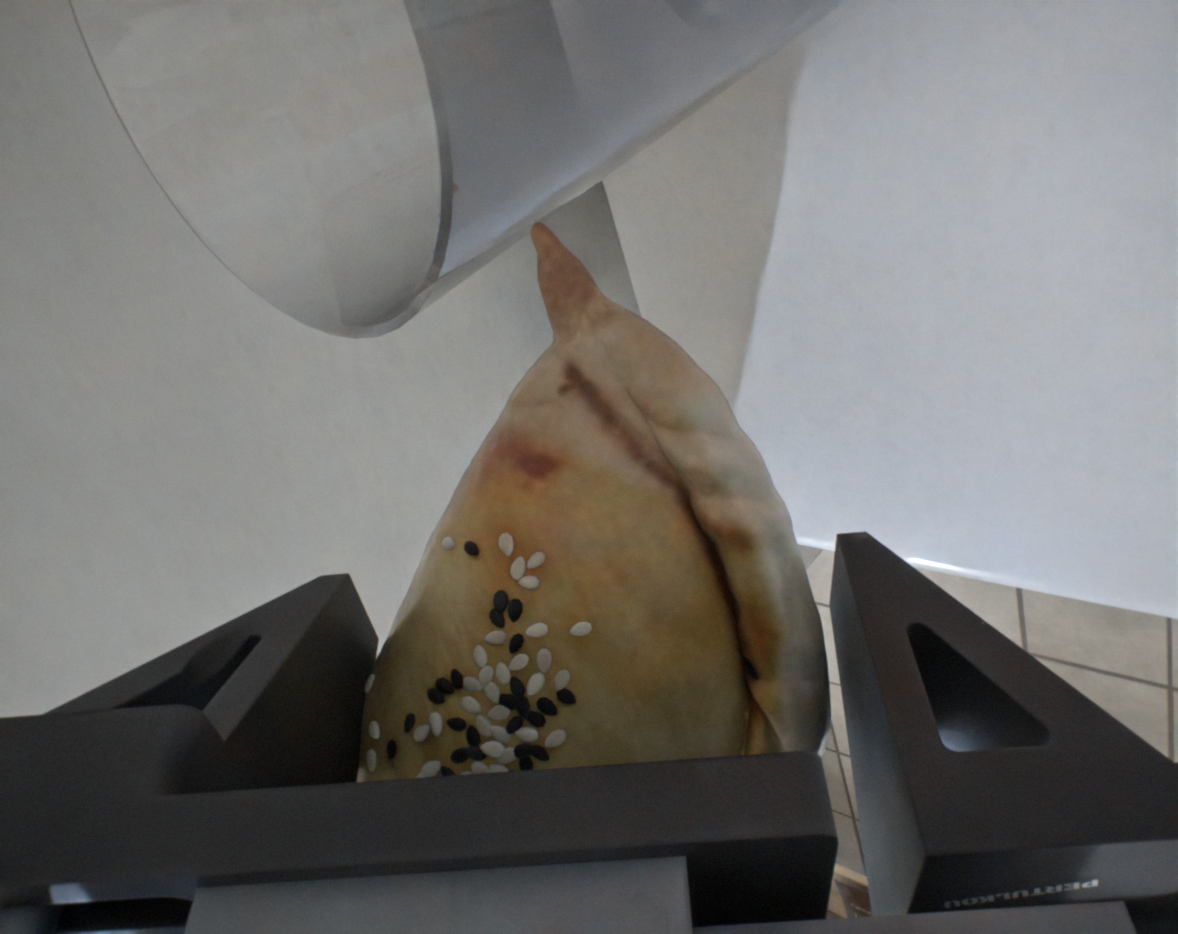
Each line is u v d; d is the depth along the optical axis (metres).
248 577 0.284
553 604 0.119
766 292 0.284
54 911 0.081
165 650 0.268
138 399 0.255
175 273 0.258
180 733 0.086
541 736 0.118
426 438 0.327
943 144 0.228
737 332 0.300
